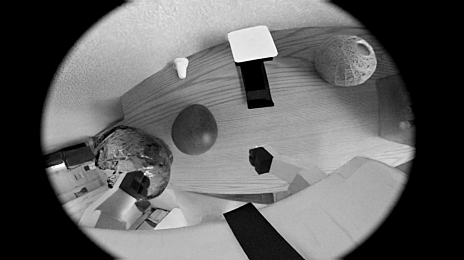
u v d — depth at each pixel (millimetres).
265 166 67
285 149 142
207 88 150
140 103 191
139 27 63
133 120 208
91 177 2672
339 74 72
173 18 66
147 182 64
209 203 349
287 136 138
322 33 89
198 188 200
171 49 119
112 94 182
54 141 277
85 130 360
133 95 193
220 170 176
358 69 56
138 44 87
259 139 149
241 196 341
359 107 101
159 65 149
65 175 1777
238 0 56
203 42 120
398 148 85
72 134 323
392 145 90
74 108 149
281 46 111
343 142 118
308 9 60
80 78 87
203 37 110
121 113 339
